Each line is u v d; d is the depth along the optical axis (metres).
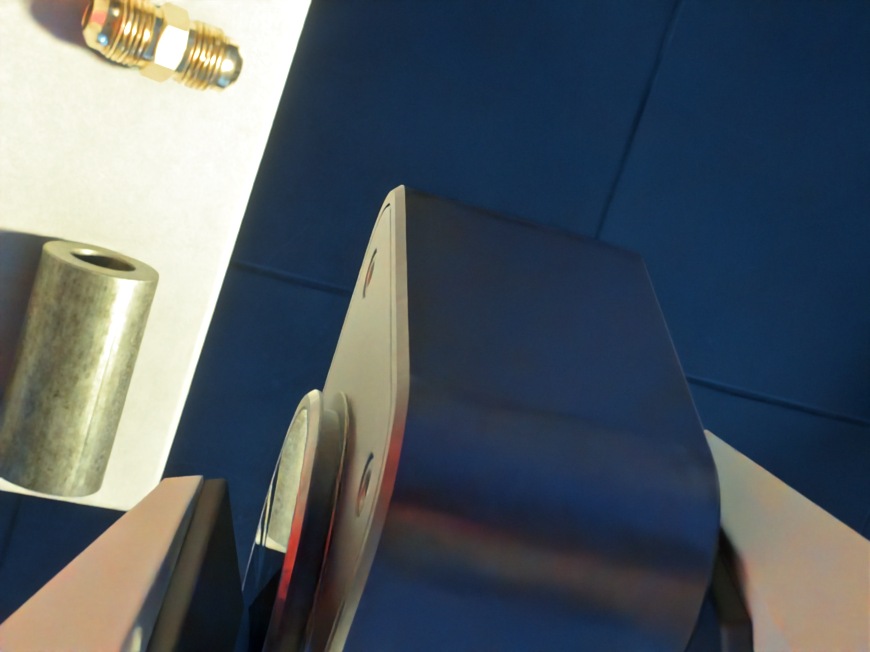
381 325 0.111
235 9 0.373
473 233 0.120
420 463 0.092
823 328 1.574
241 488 1.375
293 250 1.326
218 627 0.114
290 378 1.361
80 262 0.355
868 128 1.520
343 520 0.104
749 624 0.094
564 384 0.101
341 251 1.343
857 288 1.575
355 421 0.111
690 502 0.095
